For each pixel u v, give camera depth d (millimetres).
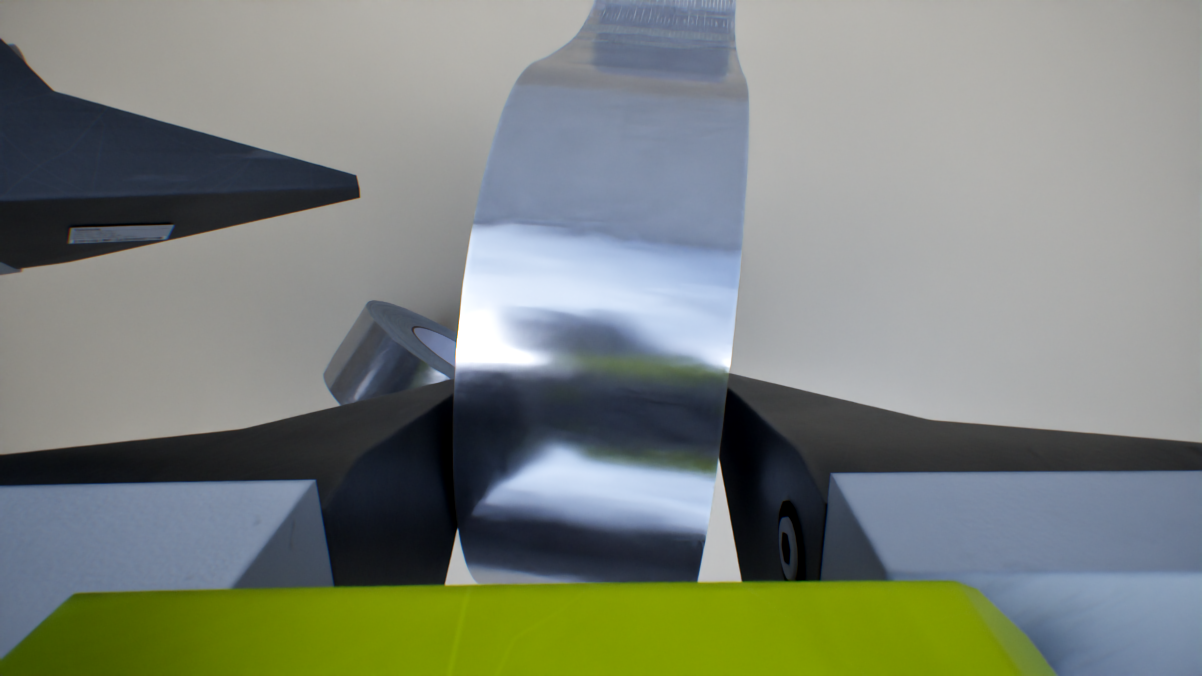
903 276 324
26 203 103
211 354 365
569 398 83
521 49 348
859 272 327
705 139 89
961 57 323
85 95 377
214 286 366
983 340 319
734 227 83
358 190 131
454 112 352
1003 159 320
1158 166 312
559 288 83
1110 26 316
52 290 376
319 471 57
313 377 358
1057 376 315
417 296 352
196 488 50
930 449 59
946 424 69
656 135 89
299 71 362
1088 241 315
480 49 351
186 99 370
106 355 372
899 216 325
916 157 325
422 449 78
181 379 367
